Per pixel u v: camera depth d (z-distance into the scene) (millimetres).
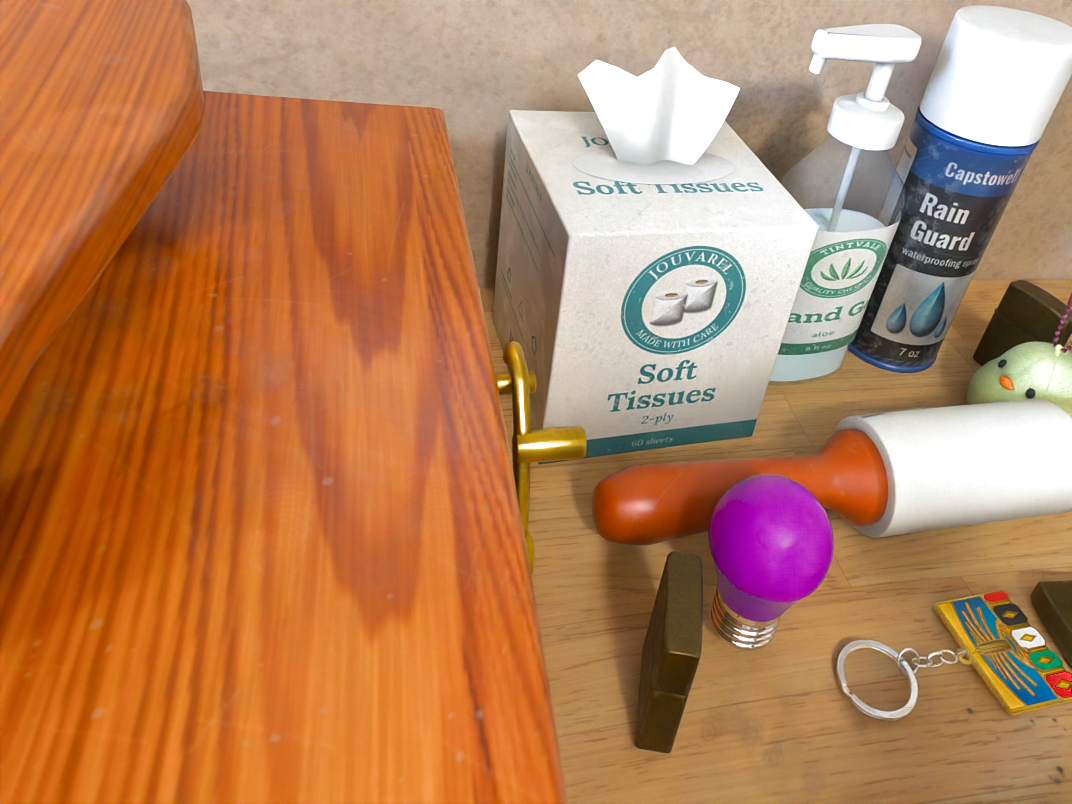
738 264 377
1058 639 378
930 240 468
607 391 396
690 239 360
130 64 218
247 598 166
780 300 398
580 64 454
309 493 186
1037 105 426
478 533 184
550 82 455
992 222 466
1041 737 347
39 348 153
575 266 349
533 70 449
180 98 211
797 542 304
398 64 431
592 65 382
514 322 439
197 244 249
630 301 369
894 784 321
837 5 473
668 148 401
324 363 218
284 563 173
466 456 201
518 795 146
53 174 176
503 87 450
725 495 323
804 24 474
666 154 402
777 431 456
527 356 416
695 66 471
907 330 499
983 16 436
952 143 441
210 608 164
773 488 314
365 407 208
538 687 160
